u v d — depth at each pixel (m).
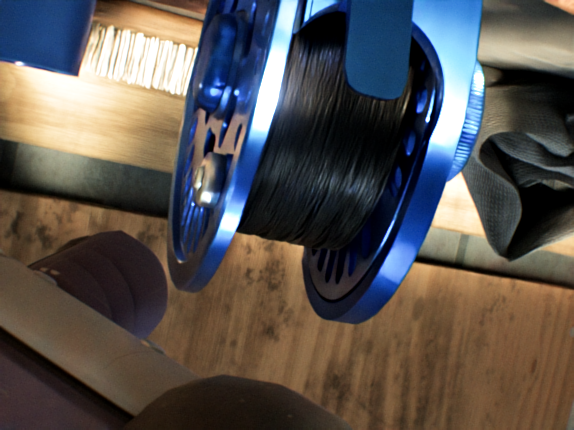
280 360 0.972
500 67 0.610
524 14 0.438
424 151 0.245
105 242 0.164
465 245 1.124
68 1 0.519
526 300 1.156
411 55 0.257
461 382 1.115
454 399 1.113
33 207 0.812
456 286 1.089
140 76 0.695
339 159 0.258
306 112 0.253
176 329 0.903
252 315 0.946
